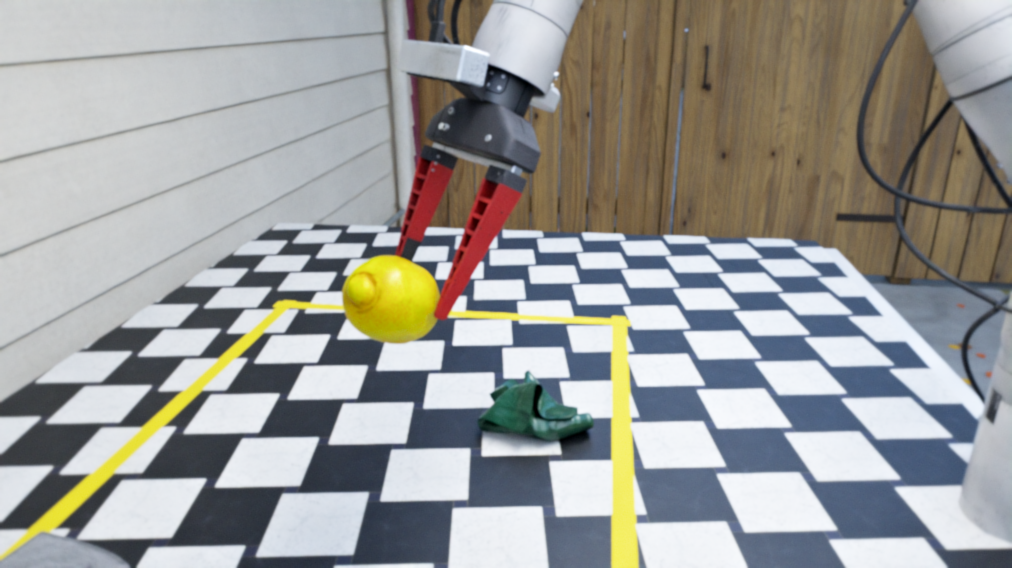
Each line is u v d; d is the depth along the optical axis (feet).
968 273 11.182
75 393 3.214
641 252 5.046
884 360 3.468
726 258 4.912
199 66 5.621
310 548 2.273
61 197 4.272
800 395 3.157
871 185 10.941
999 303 2.147
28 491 2.554
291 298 4.271
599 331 3.803
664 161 11.365
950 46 2.073
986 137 2.166
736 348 3.601
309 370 3.407
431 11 1.998
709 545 2.275
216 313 4.063
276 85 6.852
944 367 3.417
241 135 6.279
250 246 5.232
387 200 10.363
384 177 10.255
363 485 2.574
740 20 10.410
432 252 5.075
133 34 4.822
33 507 2.471
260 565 2.204
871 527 2.349
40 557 2.235
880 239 11.208
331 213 8.404
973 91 2.062
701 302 4.173
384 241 5.326
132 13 4.816
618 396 3.158
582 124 11.299
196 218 5.661
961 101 2.125
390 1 9.651
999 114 2.065
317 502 2.487
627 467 2.665
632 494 2.516
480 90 1.879
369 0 9.293
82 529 2.363
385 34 9.993
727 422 2.954
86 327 4.542
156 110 5.097
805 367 3.405
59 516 2.424
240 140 6.261
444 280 4.542
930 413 3.010
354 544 2.289
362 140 9.240
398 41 9.837
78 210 4.402
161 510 2.451
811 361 3.463
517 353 3.563
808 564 2.194
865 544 2.274
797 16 10.274
